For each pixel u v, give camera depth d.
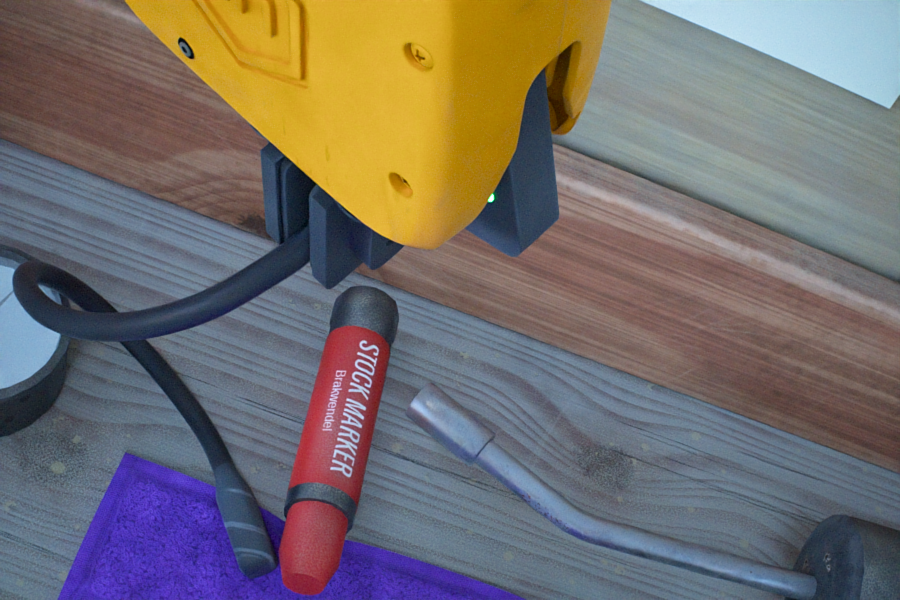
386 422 0.483
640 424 0.519
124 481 0.431
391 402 0.489
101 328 0.335
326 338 0.498
